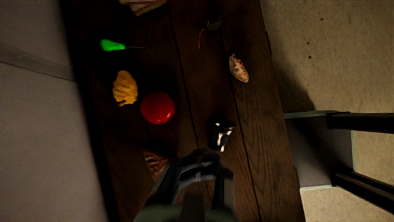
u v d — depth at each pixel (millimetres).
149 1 454
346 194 1201
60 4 536
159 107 449
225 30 507
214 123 428
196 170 195
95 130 571
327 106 1193
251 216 513
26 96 360
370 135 1204
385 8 1203
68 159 434
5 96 317
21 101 347
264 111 512
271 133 513
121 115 499
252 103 511
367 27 1199
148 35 500
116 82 438
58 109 438
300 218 517
